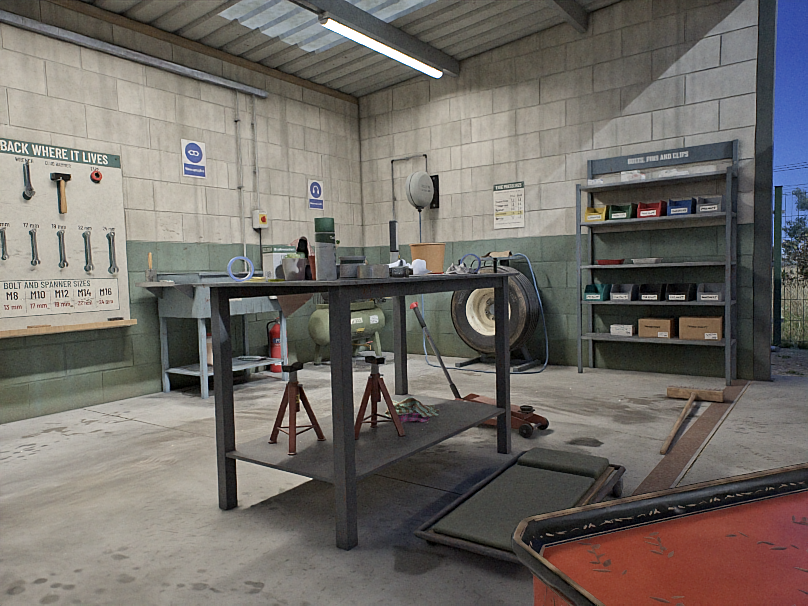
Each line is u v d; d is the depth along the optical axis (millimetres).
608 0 4665
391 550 1844
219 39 4710
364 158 6282
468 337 5141
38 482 2582
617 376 4573
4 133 3647
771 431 3032
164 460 2815
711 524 688
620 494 2223
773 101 4151
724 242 4366
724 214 4090
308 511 2160
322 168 5850
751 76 4214
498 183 5388
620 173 4761
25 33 3740
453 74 5504
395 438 2301
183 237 4615
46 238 3811
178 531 2034
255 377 4967
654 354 4694
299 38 4805
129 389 4280
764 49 4163
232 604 1579
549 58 5044
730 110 4297
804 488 785
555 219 5095
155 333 4438
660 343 4662
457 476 2474
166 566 1796
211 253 4820
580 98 4911
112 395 4182
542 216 5162
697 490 738
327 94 5904
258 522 2081
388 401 2344
